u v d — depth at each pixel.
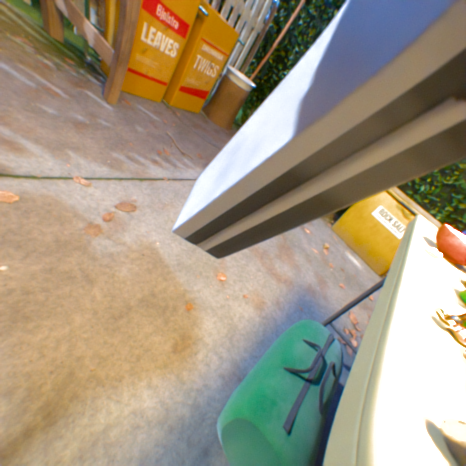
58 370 0.706
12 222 0.907
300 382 0.783
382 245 2.341
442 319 0.341
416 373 0.225
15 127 1.217
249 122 0.057
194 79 2.403
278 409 0.691
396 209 2.230
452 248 0.618
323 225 2.534
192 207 0.056
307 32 2.979
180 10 1.946
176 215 1.397
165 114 2.256
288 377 0.777
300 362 0.842
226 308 1.145
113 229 1.105
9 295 0.765
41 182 1.075
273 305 1.330
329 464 0.179
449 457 0.182
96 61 2.196
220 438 0.754
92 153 1.370
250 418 0.679
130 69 2.006
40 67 1.666
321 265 1.929
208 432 0.789
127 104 1.984
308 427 0.706
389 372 0.208
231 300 1.194
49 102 1.474
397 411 0.181
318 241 2.202
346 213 2.470
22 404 0.654
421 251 0.568
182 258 1.205
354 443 0.176
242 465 0.717
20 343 0.710
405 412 0.185
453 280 0.532
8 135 1.166
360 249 2.455
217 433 0.800
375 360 0.229
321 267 1.907
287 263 1.684
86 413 0.682
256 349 1.085
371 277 2.294
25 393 0.664
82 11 2.120
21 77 1.497
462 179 2.520
